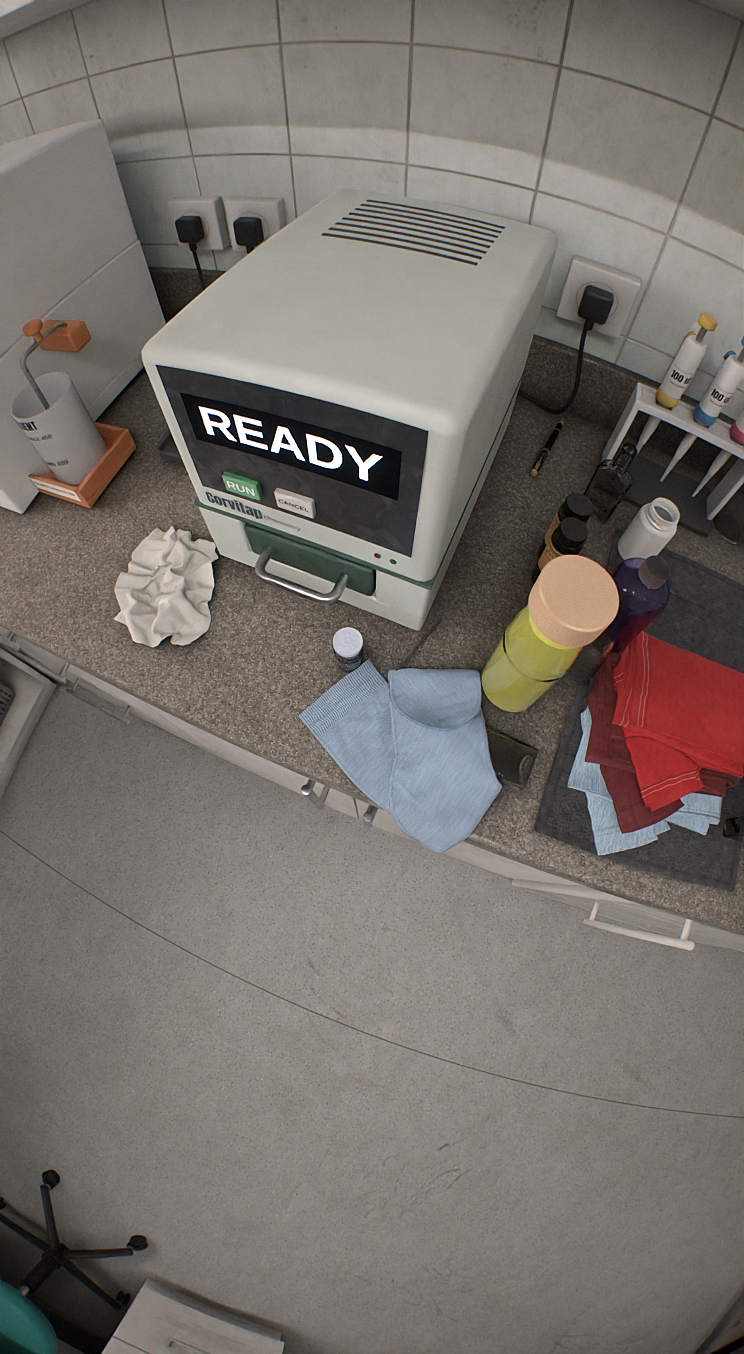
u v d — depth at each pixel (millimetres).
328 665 532
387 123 382
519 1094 1079
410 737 488
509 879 1293
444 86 323
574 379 605
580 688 517
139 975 1199
